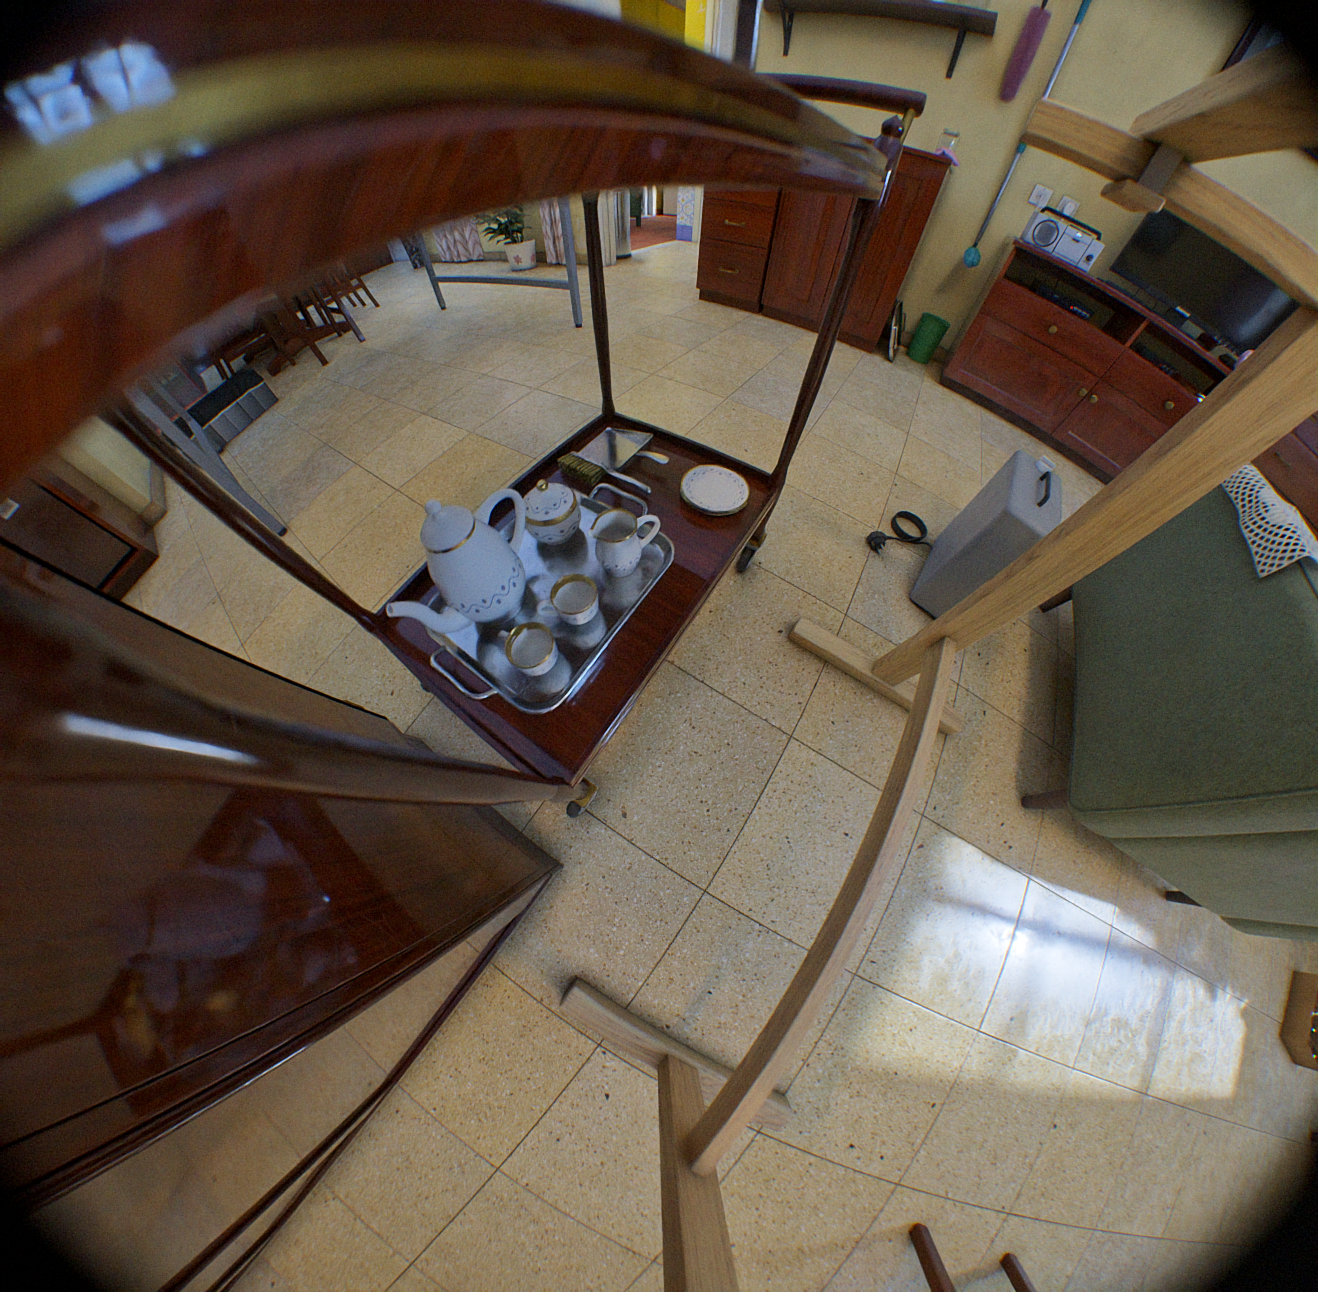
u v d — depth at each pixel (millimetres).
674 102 54
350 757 96
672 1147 230
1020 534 503
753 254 1358
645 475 646
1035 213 686
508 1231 246
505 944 471
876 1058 395
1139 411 842
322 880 177
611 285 1859
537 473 639
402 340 1580
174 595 812
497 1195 280
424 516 919
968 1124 308
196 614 777
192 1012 60
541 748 431
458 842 382
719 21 1074
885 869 350
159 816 110
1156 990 344
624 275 1981
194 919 89
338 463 1061
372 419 1183
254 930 111
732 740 665
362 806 295
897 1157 299
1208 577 313
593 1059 414
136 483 900
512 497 450
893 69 627
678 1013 453
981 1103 323
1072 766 477
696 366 1297
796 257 1276
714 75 54
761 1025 439
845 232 1083
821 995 291
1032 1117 287
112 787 95
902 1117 336
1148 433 865
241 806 168
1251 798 177
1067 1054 333
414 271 2547
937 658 482
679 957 496
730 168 82
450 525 353
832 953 312
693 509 608
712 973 483
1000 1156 262
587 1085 391
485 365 1336
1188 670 313
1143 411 830
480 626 502
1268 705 185
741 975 481
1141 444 908
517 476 983
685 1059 392
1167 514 189
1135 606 453
